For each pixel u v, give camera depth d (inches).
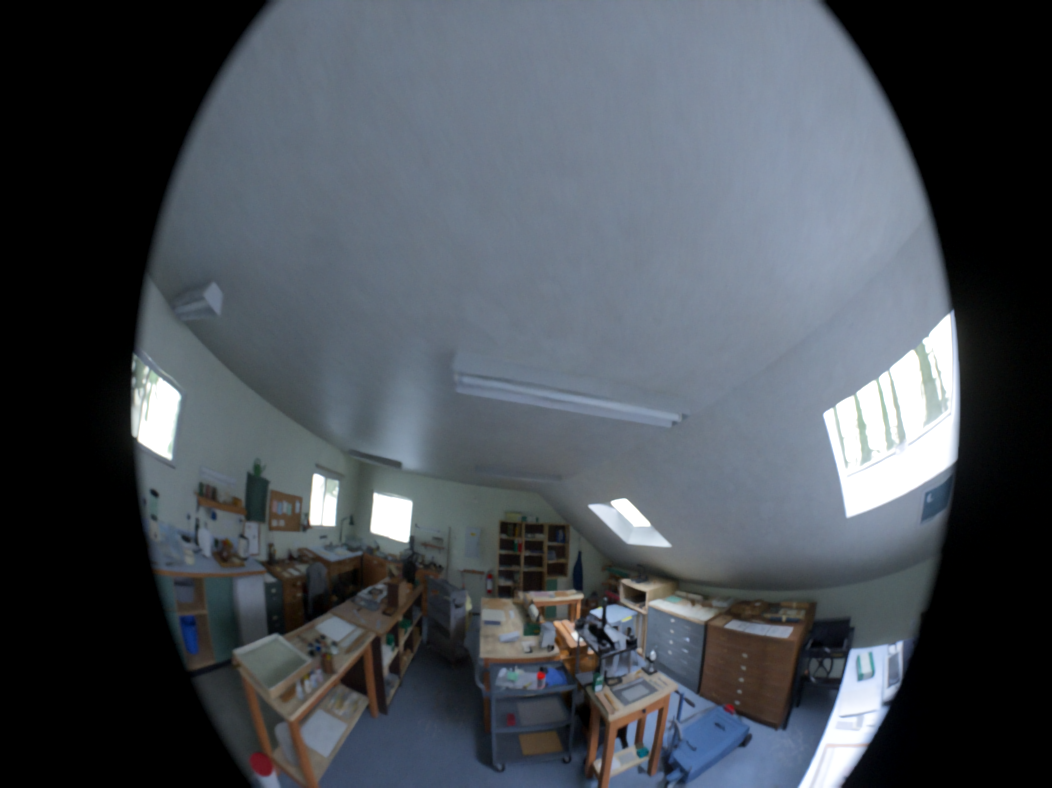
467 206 18.04
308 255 17.71
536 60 8.84
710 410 49.95
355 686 48.23
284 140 6.25
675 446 66.26
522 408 56.23
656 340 32.60
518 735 57.11
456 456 109.58
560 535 216.21
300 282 20.53
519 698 65.23
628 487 102.23
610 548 193.40
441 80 9.12
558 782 38.83
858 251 8.07
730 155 10.94
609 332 32.24
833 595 32.82
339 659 36.37
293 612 56.72
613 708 43.52
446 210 18.11
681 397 47.33
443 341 35.20
